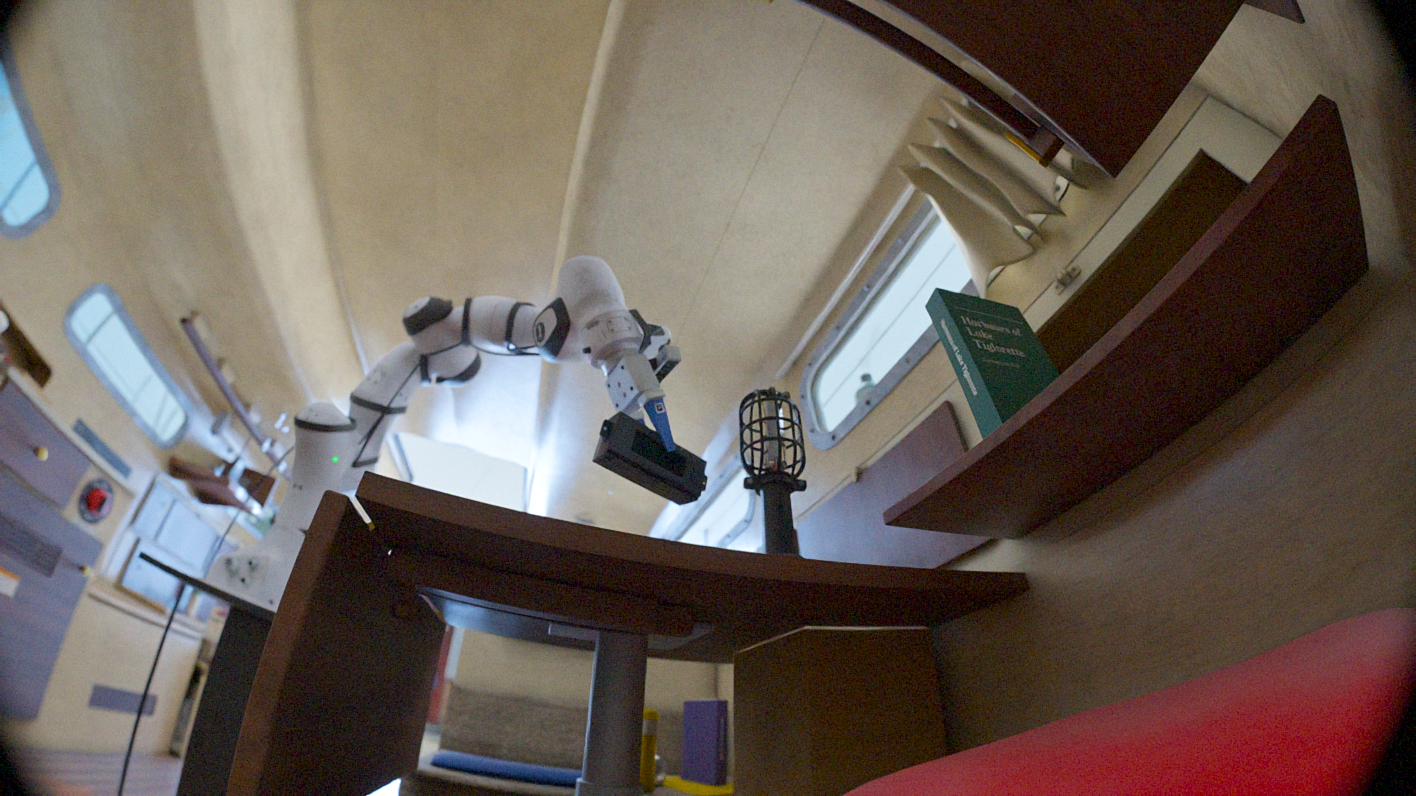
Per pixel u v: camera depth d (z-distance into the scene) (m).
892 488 0.729
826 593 0.384
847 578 0.370
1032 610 0.424
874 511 0.759
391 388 0.821
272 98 0.885
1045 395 0.282
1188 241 0.405
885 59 0.685
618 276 1.145
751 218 0.982
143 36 0.474
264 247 1.112
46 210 0.519
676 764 0.937
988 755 0.171
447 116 1.173
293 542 0.575
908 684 0.482
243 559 0.514
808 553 0.928
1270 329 0.198
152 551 1.179
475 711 0.867
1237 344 0.214
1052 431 0.301
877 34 0.239
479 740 0.828
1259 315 0.190
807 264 1.034
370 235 1.471
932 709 0.467
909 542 0.654
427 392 2.217
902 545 0.667
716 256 1.068
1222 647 0.210
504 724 0.872
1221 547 0.241
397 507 0.279
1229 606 0.218
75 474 0.522
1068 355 0.588
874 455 0.825
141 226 0.848
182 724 0.838
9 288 0.451
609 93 0.817
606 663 0.472
